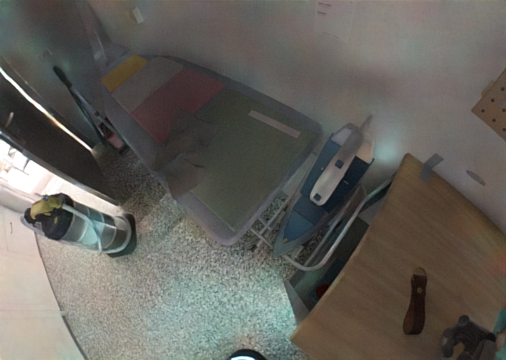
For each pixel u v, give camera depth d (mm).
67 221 781
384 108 348
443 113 252
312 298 613
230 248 1209
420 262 273
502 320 159
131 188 1494
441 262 262
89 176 1258
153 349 940
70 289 1144
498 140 185
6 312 534
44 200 636
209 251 1214
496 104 150
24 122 767
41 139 882
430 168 344
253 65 533
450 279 244
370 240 308
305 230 324
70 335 888
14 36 641
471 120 213
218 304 1060
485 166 231
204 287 1114
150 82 622
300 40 365
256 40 445
